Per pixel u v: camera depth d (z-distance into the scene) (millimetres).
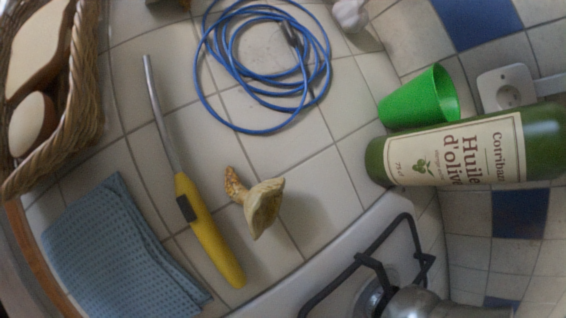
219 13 179
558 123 66
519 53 145
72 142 65
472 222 304
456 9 188
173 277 123
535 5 88
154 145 140
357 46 283
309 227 209
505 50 160
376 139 255
